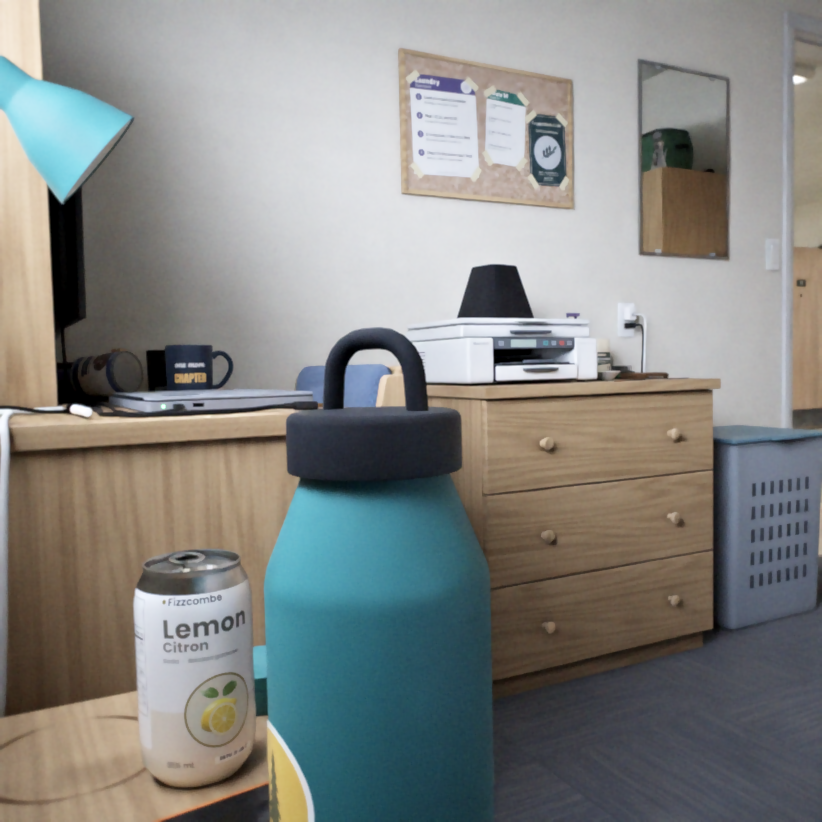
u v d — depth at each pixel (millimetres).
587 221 2535
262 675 528
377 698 224
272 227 2058
